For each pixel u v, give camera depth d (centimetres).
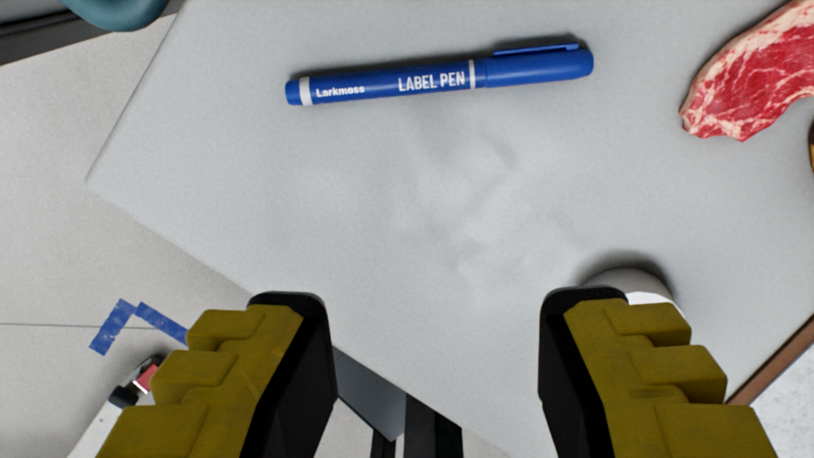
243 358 9.3
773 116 28.5
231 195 32.1
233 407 8.4
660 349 8.8
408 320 34.6
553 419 10.0
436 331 34.8
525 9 28.1
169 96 30.2
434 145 30.7
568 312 10.0
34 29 39.8
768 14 27.8
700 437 7.3
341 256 33.2
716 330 34.1
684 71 28.9
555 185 31.2
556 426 9.8
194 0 28.5
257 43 29.1
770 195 31.0
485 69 27.9
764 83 28.0
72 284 139.2
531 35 28.5
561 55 27.7
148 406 8.4
